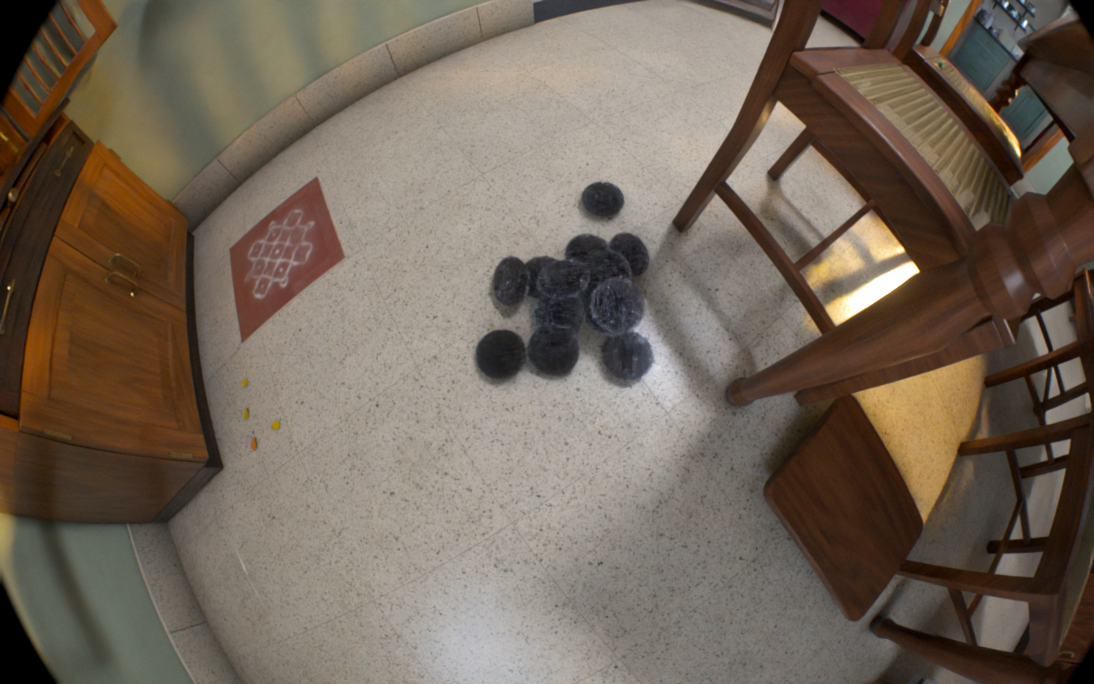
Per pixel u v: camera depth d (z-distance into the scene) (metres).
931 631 0.396
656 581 0.524
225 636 0.432
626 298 0.570
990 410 0.569
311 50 0.663
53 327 0.167
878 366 0.262
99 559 0.217
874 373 0.396
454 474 0.586
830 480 0.499
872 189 0.289
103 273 0.326
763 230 0.515
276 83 0.670
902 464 0.556
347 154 0.829
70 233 0.215
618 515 0.563
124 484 0.315
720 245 0.714
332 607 0.497
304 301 0.692
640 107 0.852
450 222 0.739
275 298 0.696
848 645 0.437
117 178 0.379
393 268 0.708
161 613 0.312
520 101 0.863
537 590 0.524
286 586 0.502
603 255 0.626
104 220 0.333
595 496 0.573
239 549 0.517
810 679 0.422
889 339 0.231
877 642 0.425
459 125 0.839
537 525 0.560
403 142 0.828
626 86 0.884
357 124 0.871
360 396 0.627
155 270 0.523
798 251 0.712
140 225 0.477
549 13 1.063
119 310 0.369
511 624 0.504
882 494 0.481
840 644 0.442
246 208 0.798
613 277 0.606
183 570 0.472
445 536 0.553
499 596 0.520
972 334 0.222
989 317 0.197
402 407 0.621
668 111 0.848
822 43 1.111
